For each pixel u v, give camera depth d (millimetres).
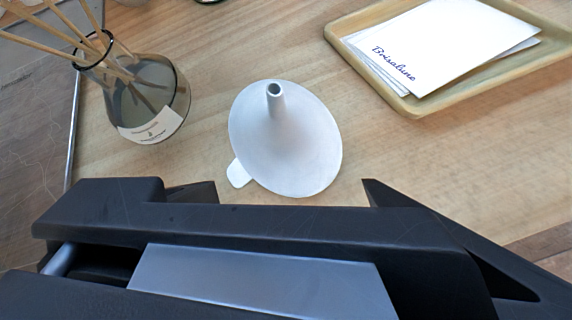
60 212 58
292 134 122
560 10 147
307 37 193
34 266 137
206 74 202
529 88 128
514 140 117
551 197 103
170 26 257
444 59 144
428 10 167
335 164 129
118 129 158
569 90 122
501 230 102
